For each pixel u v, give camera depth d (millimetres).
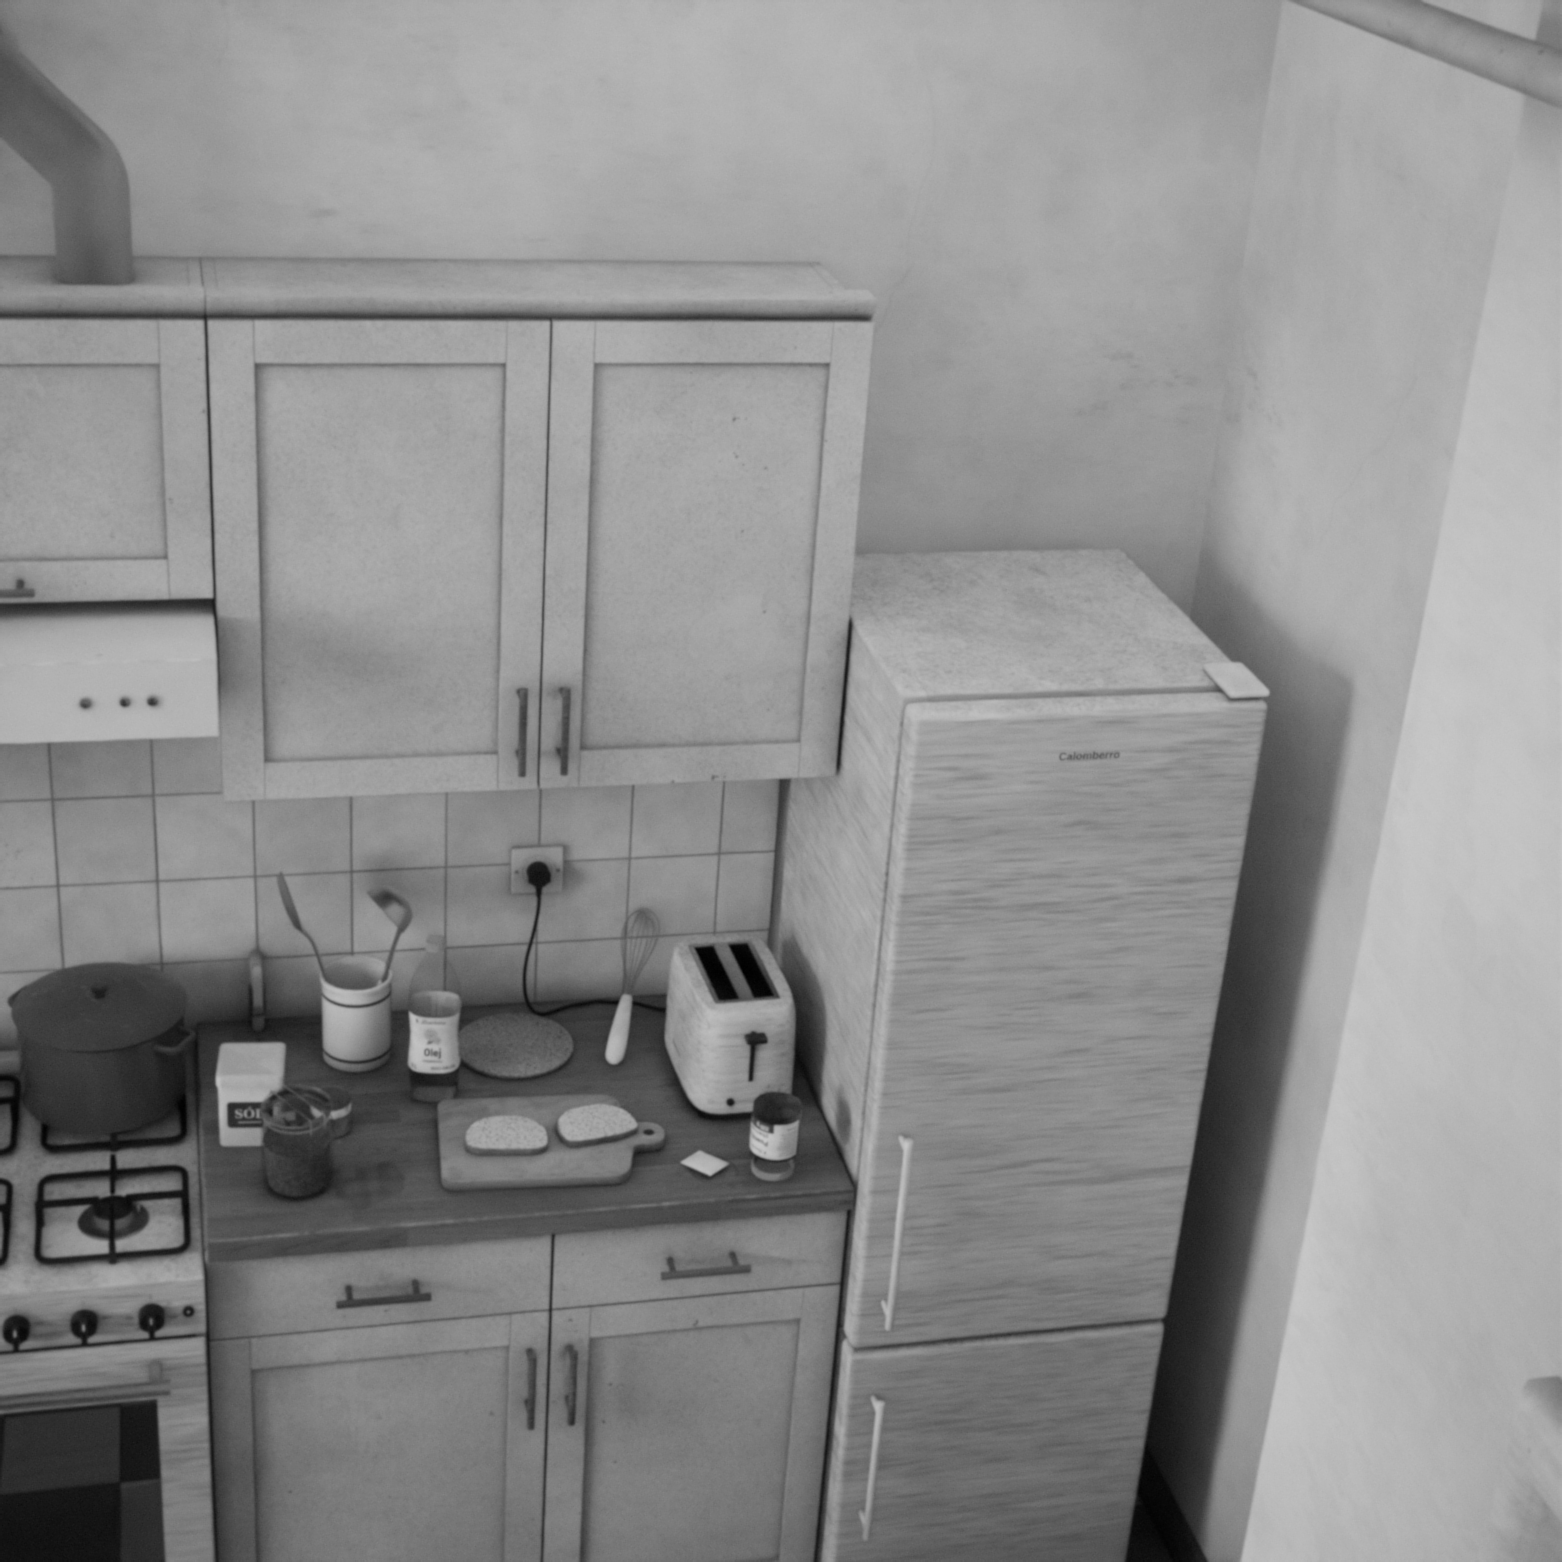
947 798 3393
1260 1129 3908
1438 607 1416
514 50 3452
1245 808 3513
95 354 3183
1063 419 3890
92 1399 3451
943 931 3487
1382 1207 1512
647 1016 4102
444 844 3959
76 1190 3649
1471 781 1388
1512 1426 1314
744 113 3564
